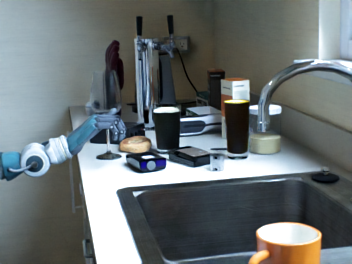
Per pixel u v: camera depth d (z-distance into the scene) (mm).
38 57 2603
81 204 2746
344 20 1624
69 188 2724
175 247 1409
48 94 2637
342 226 1231
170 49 2008
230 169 1549
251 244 1440
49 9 2578
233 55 2451
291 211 1441
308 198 1394
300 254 791
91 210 1272
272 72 2023
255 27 2162
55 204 2725
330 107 1610
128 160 1613
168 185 1419
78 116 2389
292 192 1437
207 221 1416
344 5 1618
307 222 1399
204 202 1410
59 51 2614
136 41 2042
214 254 1427
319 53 1658
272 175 1470
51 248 2757
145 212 1379
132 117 2326
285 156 1659
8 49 2576
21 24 2568
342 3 1628
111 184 1454
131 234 1123
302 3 1743
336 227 1257
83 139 1534
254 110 1674
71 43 2617
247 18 2243
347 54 1621
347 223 1210
